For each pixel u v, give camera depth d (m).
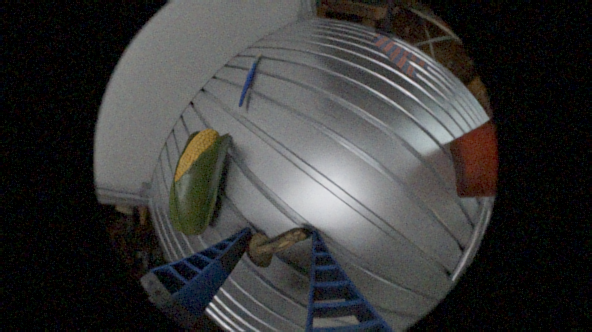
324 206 0.108
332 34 0.191
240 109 0.163
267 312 0.077
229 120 0.162
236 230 0.118
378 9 0.257
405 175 0.097
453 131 0.086
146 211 0.244
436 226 0.069
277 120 0.143
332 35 0.189
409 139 0.105
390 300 0.053
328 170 0.117
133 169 0.135
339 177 0.113
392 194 0.096
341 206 0.105
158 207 0.164
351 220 0.100
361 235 0.093
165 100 0.160
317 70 0.166
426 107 0.107
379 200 0.098
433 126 0.099
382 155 0.109
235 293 0.091
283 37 0.221
